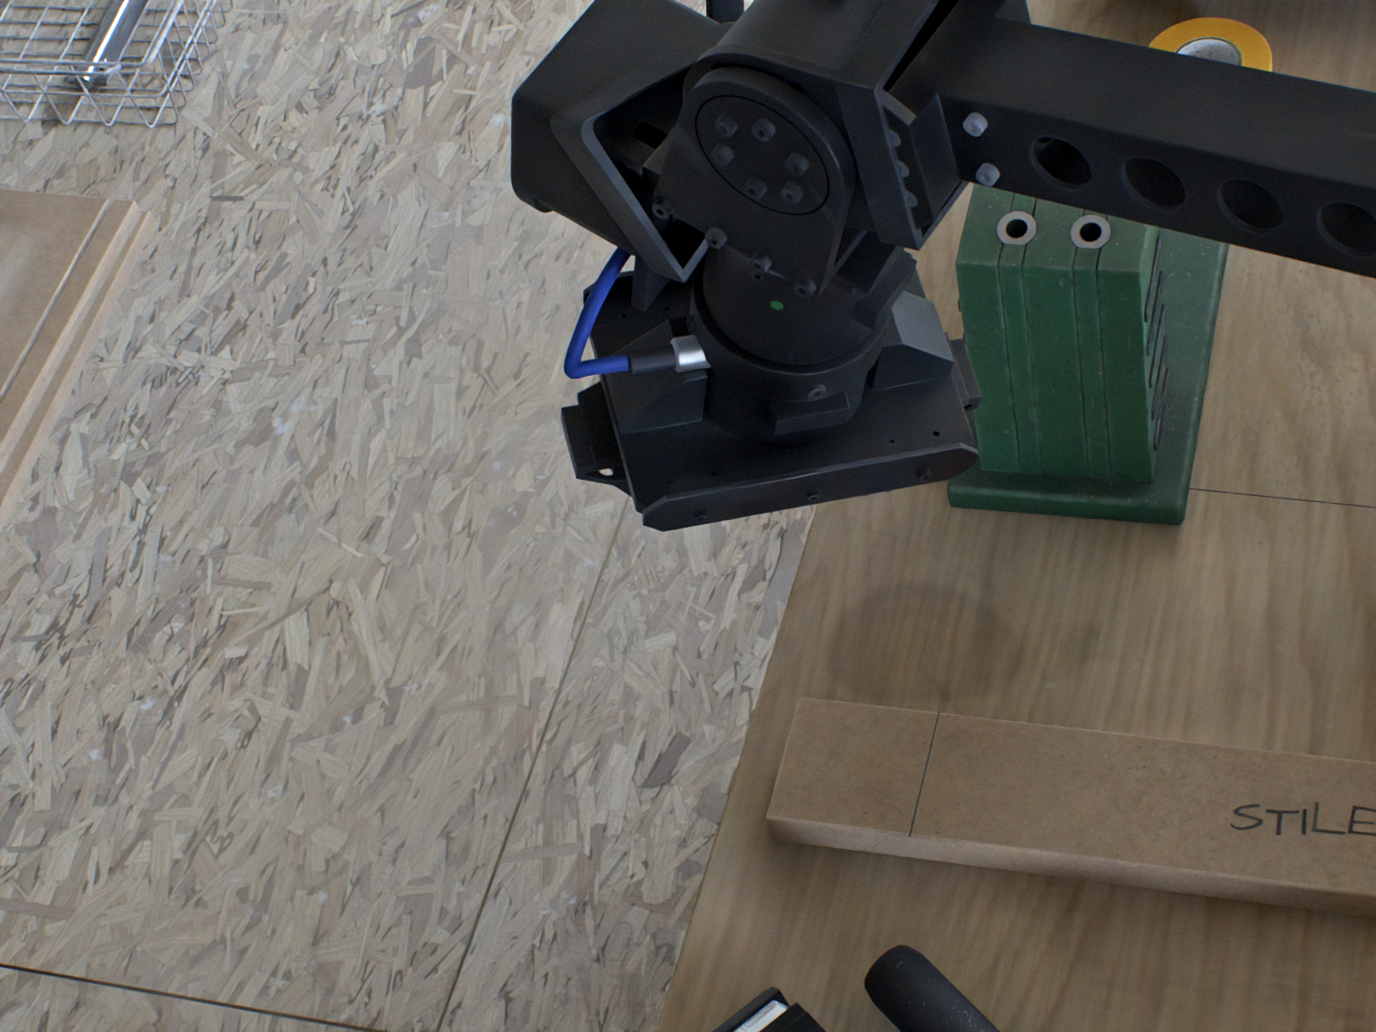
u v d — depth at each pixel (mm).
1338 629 1187
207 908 2236
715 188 755
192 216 2763
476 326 2597
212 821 2290
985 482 1252
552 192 818
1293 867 1098
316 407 2567
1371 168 646
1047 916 1125
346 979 2171
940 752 1161
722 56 719
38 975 2224
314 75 2867
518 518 2439
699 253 801
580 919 2168
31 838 2312
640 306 839
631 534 2404
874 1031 1106
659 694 2291
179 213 2770
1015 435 1232
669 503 852
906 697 1205
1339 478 1238
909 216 724
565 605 2368
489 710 2312
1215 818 1118
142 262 2734
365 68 2860
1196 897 1118
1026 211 1169
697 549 2381
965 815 1140
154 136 2851
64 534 2522
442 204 2710
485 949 2166
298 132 2815
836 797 1156
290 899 2227
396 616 2393
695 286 841
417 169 2748
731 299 814
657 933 2147
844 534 1268
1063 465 1239
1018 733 1160
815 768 1167
